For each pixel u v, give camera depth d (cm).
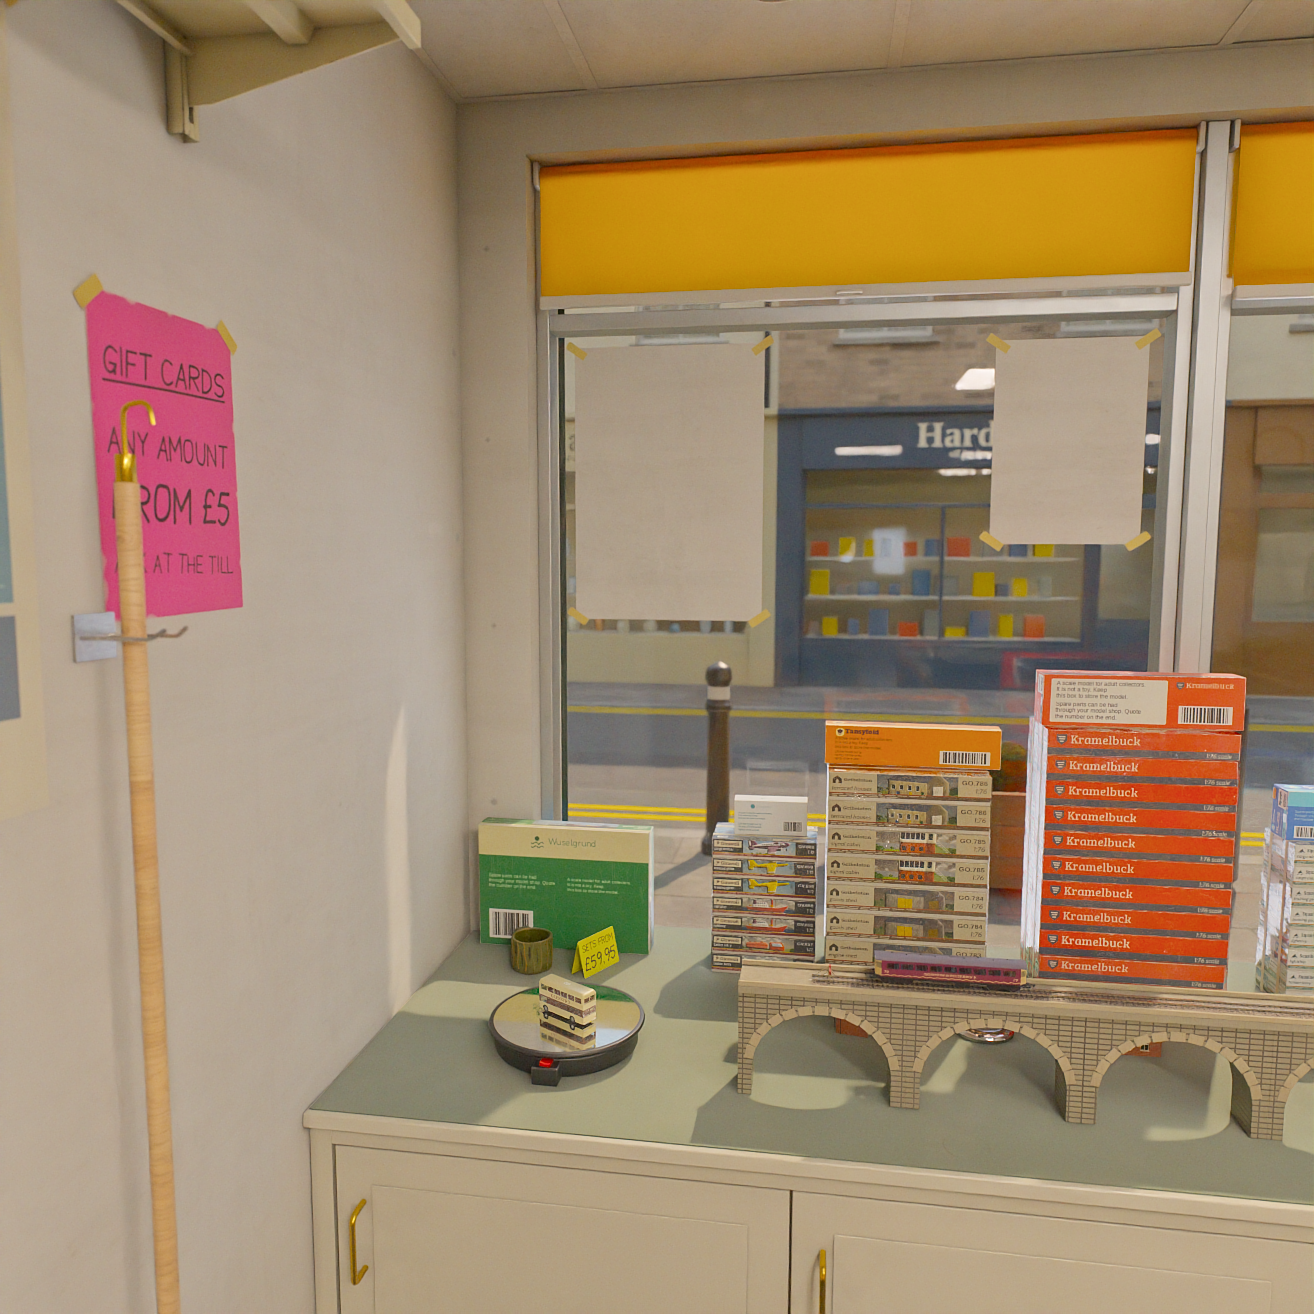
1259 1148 141.9
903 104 192.8
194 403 121.7
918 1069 151.0
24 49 95.1
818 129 195.7
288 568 144.3
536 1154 147.2
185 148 119.3
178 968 120.8
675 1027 177.8
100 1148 108.1
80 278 102.8
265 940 140.0
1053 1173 136.0
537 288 214.0
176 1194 121.3
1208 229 190.2
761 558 215.1
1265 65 182.5
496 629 216.2
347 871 164.3
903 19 173.3
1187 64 184.5
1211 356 192.4
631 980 197.3
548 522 218.7
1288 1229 131.3
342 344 159.3
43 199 97.8
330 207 154.6
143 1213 115.3
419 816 193.9
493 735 218.8
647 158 207.1
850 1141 143.3
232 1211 133.2
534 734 219.5
